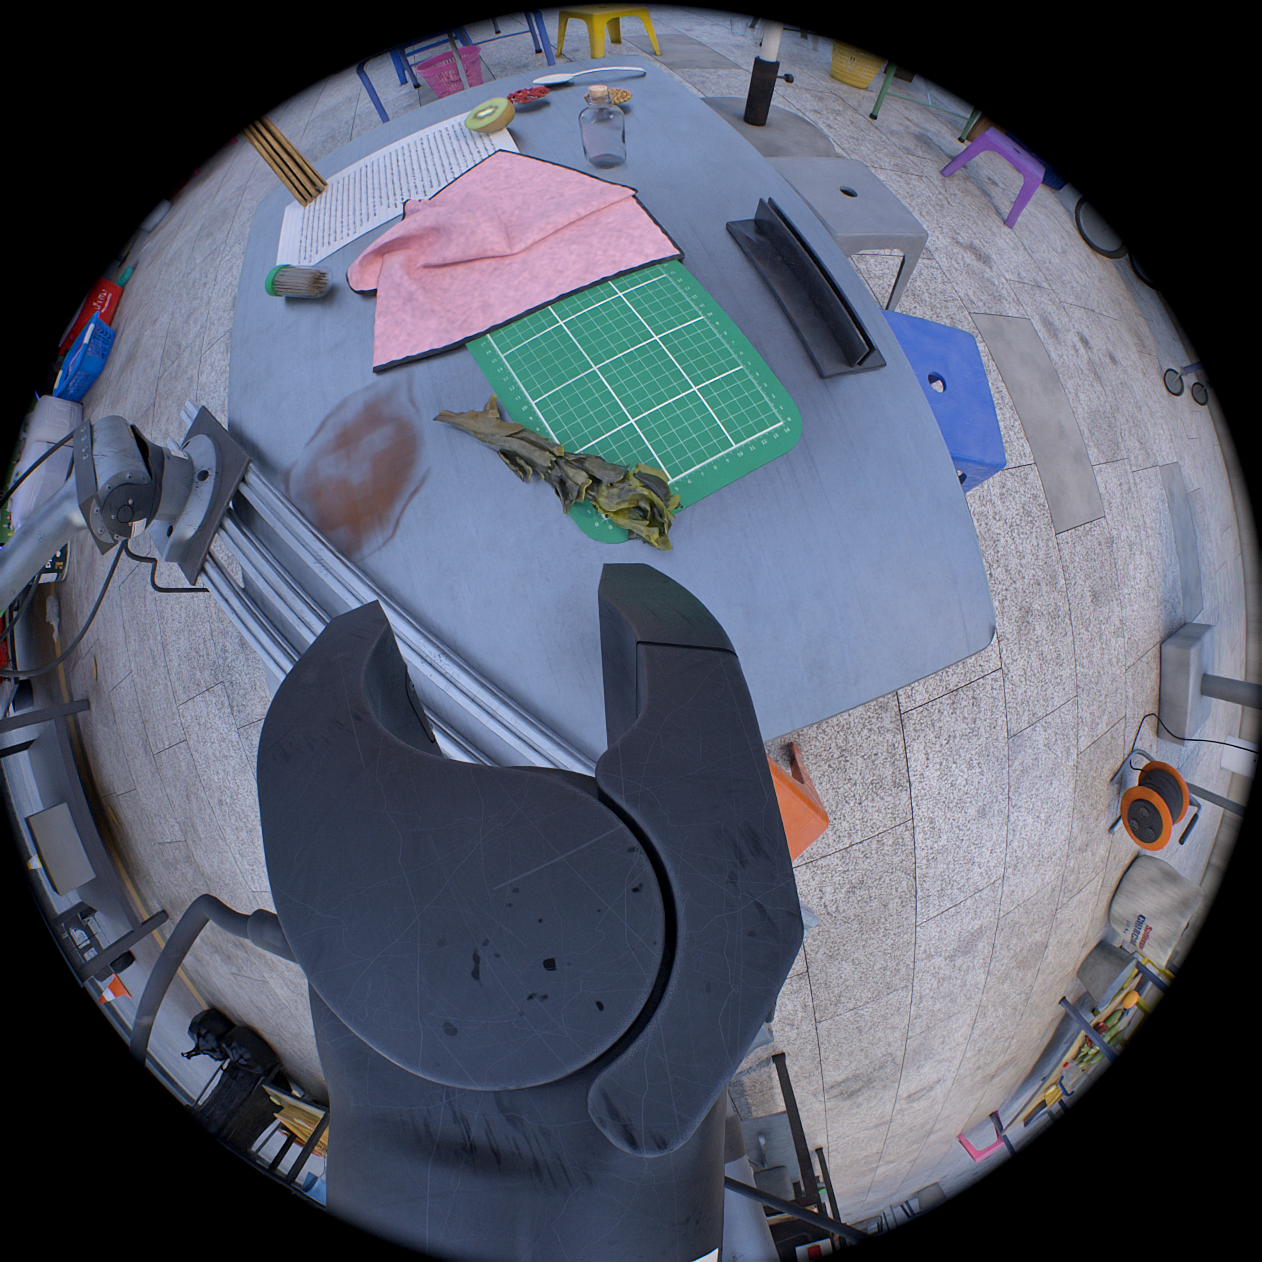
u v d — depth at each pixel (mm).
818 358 274
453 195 270
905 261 521
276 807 52
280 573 303
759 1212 79
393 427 297
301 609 292
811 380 282
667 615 92
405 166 266
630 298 278
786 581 296
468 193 269
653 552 299
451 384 293
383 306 277
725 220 269
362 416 297
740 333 277
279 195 269
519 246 269
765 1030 155
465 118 255
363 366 293
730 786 58
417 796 56
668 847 51
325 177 267
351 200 272
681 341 280
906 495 286
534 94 237
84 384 761
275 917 60
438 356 291
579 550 300
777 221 236
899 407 280
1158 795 582
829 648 299
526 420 290
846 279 270
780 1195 609
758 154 255
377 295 275
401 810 54
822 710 303
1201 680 594
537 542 301
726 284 277
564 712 311
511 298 279
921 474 284
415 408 295
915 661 297
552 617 305
